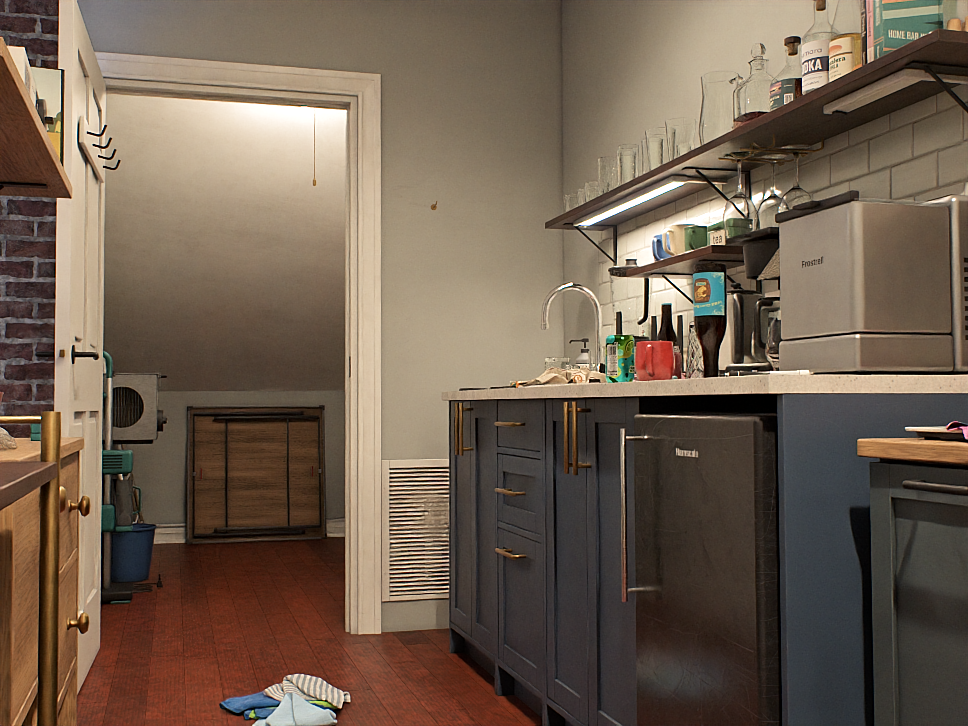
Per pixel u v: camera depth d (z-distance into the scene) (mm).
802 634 1725
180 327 6439
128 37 3985
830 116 2400
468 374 4284
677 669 2031
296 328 6619
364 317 4176
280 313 6476
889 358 1818
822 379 1754
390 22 4256
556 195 4415
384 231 4215
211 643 3970
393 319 4211
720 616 1873
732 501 1836
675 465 2045
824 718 1730
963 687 1489
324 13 4186
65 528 1740
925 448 1538
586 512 2560
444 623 4217
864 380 1775
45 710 1092
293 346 6764
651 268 3086
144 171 5390
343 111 5270
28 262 3863
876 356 1811
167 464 6928
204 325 6458
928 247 1849
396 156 4240
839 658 1741
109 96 4983
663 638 2090
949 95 2200
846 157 2536
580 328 4216
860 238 1813
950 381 1820
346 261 4213
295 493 7049
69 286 3025
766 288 2876
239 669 3577
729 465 1846
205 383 6943
